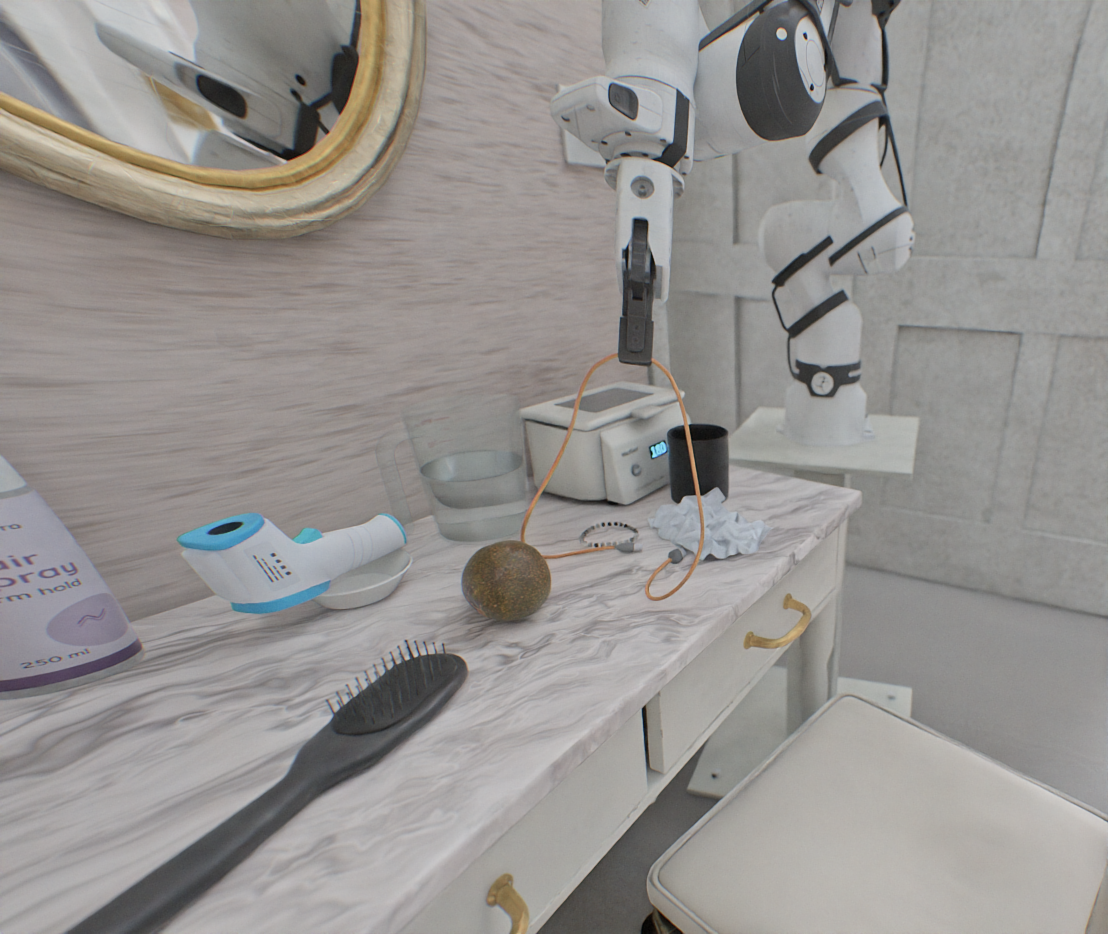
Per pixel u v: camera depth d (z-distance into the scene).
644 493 0.886
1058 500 1.988
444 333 0.829
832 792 0.819
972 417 1.993
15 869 0.426
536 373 0.965
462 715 0.508
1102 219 1.689
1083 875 0.729
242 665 0.565
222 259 0.642
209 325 0.641
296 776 0.433
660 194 0.609
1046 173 1.698
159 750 0.487
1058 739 1.579
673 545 0.770
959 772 0.847
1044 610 2.094
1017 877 0.721
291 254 0.680
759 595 0.703
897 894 0.709
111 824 0.440
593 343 1.051
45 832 0.443
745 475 0.984
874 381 2.053
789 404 1.224
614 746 0.562
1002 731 1.599
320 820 0.425
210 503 0.665
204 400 0.647
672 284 2.721
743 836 0.761
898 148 1.792
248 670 0.559
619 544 0.748
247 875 0.398
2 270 0.571
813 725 0.937
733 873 0.718
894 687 1.716
